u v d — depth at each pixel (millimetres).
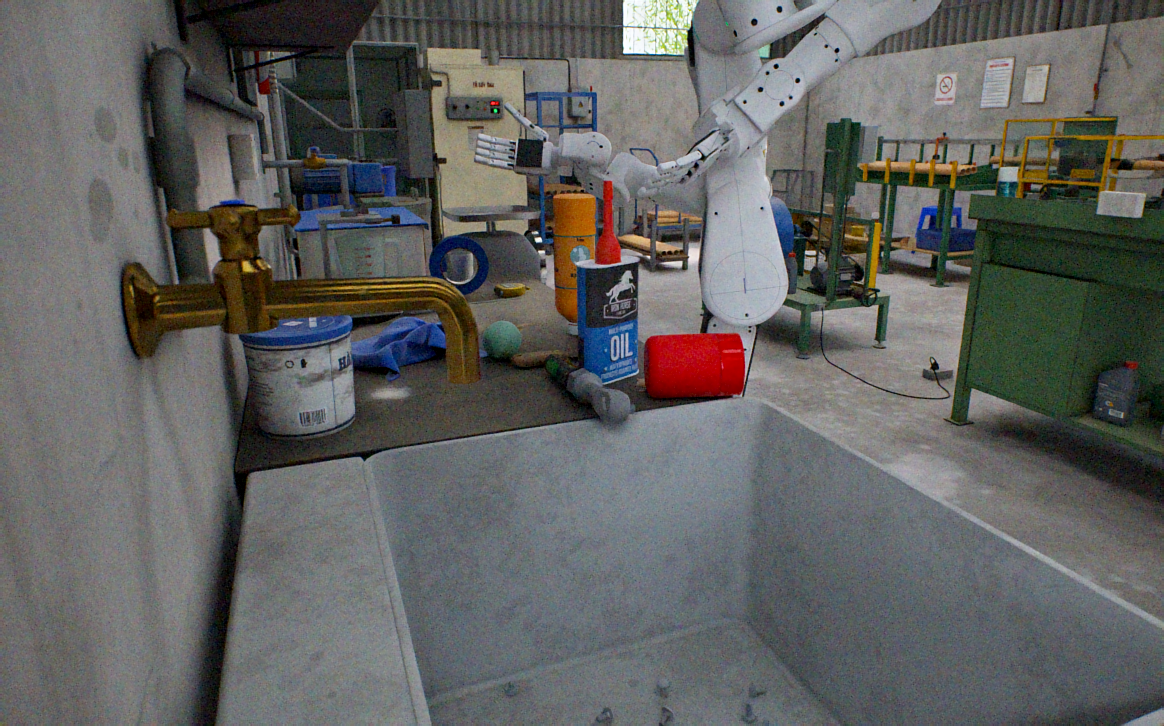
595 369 1019
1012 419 3152
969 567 648
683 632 979
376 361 1073
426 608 844
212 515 620
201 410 627
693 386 938
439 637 857
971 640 651
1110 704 539
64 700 262
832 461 811
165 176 529
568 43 8112
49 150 316
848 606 799
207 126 925
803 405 3336
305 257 1742
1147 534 2254
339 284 461
